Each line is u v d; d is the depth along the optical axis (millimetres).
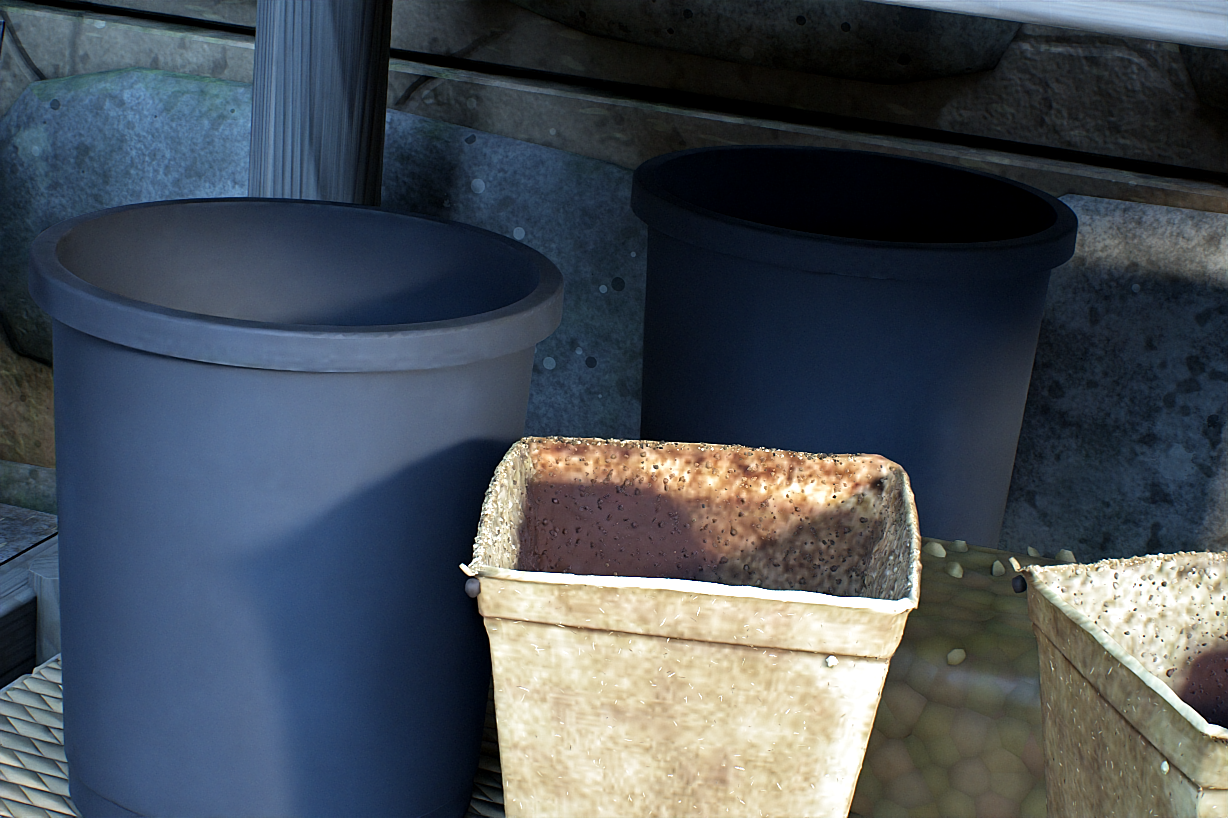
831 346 946
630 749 699
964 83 1227
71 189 1359
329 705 814
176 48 1343
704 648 685
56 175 1360
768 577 785
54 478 1421
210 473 787
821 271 931
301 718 813
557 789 707
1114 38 1199
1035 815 818
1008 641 823
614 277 1274
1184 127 1198
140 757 827
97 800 848
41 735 918
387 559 805
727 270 954
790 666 686
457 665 841
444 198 1292
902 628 685
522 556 757
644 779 702
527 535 763
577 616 684
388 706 824
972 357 960
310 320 923
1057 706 708
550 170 1279
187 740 818
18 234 1382
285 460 784
